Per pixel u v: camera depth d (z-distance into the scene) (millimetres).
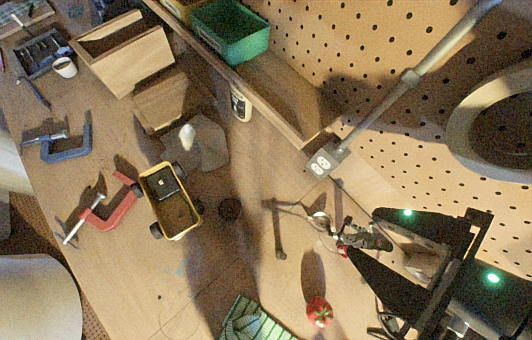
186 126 432
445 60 167
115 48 421
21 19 575
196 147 462
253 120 530
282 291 388
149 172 394
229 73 293
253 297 378
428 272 353
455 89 175
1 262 703
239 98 436
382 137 277
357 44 221
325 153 376
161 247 392
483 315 114
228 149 490
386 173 314
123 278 362
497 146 175
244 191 455
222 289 377
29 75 501
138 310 346
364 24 201
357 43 220
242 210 439
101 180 426
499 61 139
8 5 597
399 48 190
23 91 485
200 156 466
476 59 150
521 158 153
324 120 291
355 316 384
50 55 538
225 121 519
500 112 158
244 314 344
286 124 266
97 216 383
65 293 881
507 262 234
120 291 354
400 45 188
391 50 197
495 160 162
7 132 818
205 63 589
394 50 195
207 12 305
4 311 569
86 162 436
